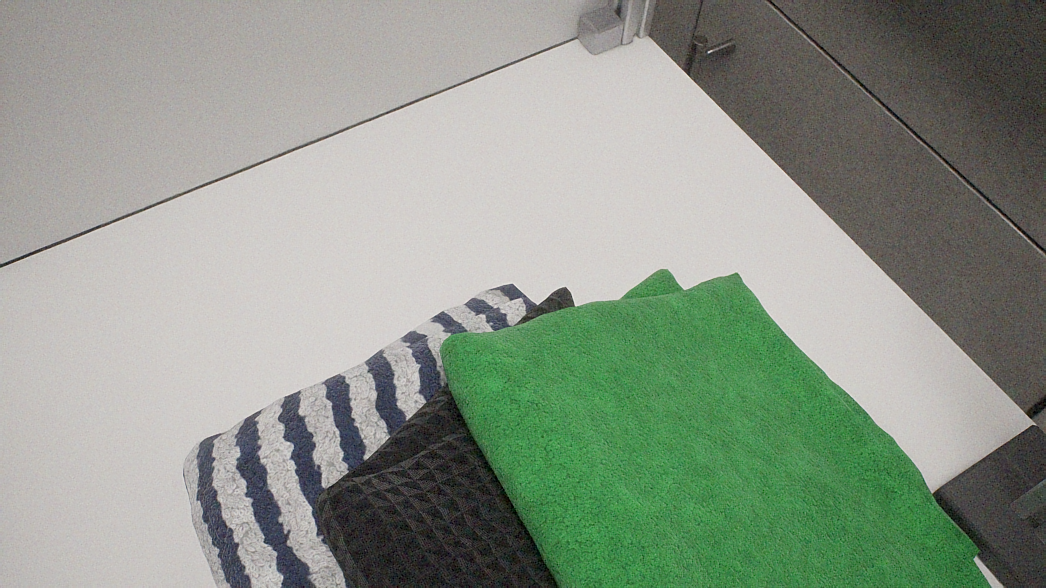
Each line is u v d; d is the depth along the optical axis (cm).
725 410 36.5
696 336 39.2
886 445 38.5
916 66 58.8
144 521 36.7
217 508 33.6
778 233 45.8
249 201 45.8
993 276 60.4
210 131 43.9
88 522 36.6
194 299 42.6
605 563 29.2
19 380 40.0
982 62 54.4
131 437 38.7
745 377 38.8
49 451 38.2
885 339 42.5
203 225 44.9
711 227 45.8
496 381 32.2
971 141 57.5
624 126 49.5
